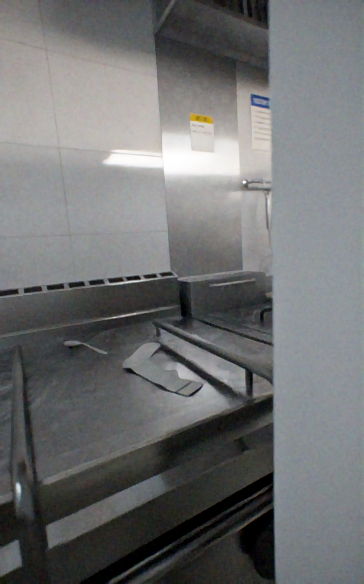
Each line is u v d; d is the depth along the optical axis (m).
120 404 0.547
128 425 0.479
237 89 1.357
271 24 0.250
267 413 0.552
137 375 0.669
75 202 1.081
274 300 0.292
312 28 0.220
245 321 1.050
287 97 0.246
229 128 1.358
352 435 0.238
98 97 1.075
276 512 0.333
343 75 0.206
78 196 1.083
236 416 0.515
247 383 0.582
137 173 1.179
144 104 1.159
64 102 1.024
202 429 0.481
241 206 1.447
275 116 0.259
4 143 0.956
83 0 1.017
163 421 0.484
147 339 0.930
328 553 0.277
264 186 1.503
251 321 1.045
